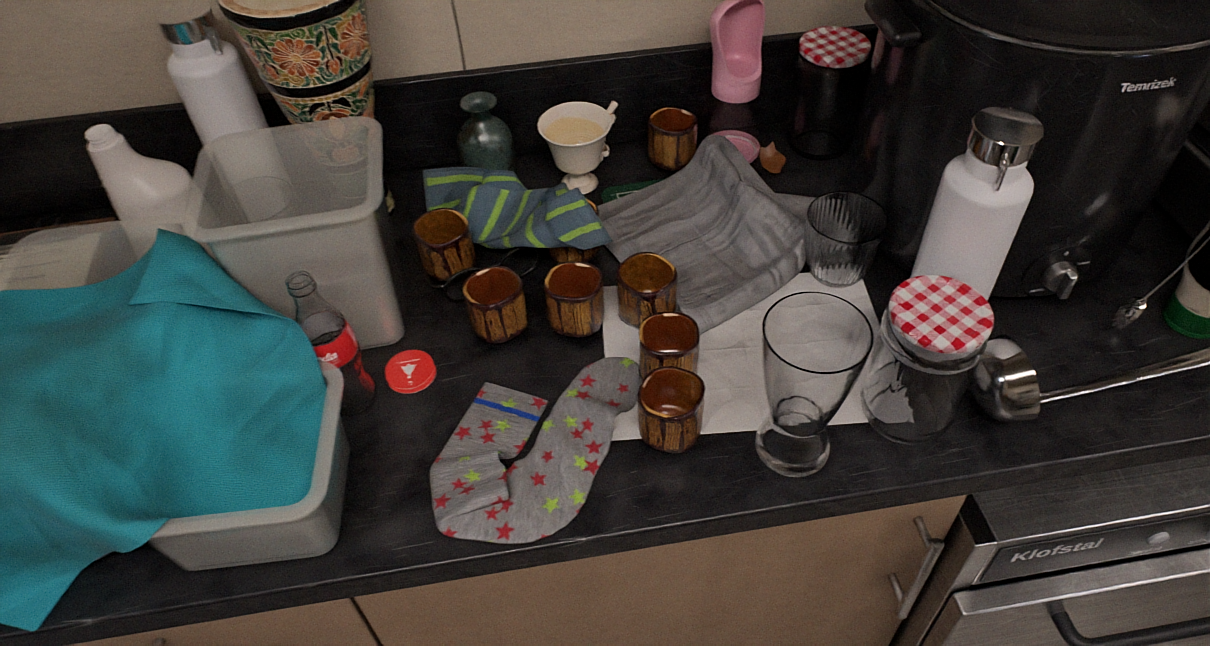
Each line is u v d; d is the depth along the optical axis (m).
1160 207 1.017
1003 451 0.789
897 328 0.708
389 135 1.073
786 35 1.069
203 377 0.747
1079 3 0.706
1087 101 0.721
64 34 0.935
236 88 0.909
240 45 0.977
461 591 0.810
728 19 1.008
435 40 1.012
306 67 0.840
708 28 1.060
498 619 0.868
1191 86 0.729
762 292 0.920
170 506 0.707
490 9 0.995
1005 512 0.877
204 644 0.802
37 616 0.707
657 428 0.763
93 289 0.801
